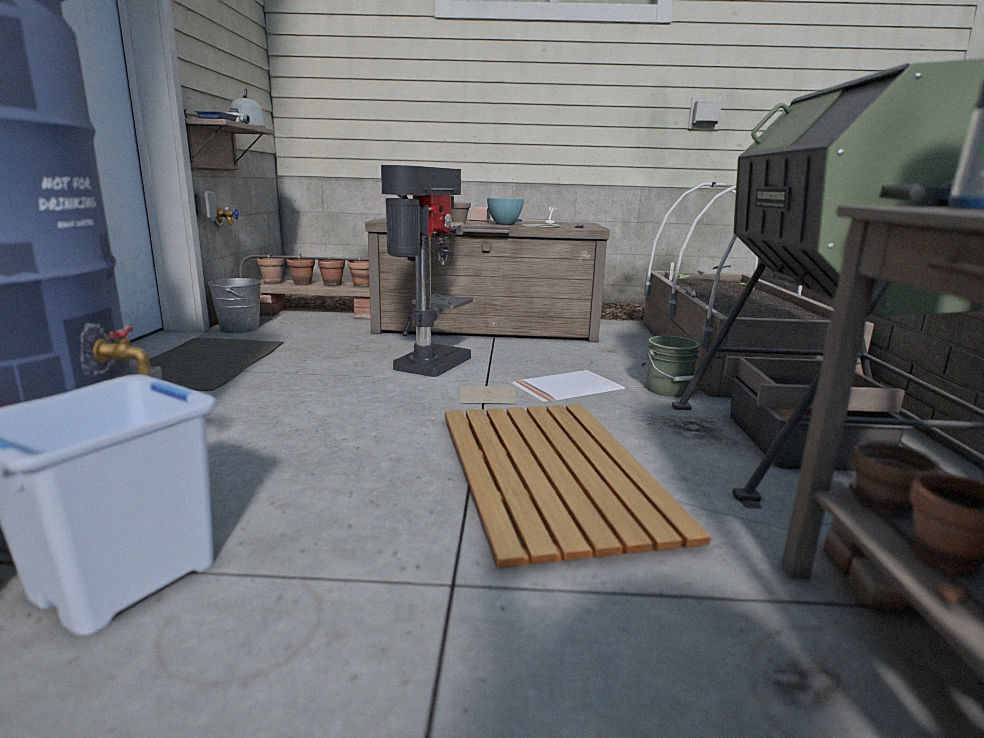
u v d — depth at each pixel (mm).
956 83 1232
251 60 3371
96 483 943
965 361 1779
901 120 1257
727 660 977
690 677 941
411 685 910
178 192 2713
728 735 843
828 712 885
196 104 2827
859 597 1140
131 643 975
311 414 1943
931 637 1042
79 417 1125
